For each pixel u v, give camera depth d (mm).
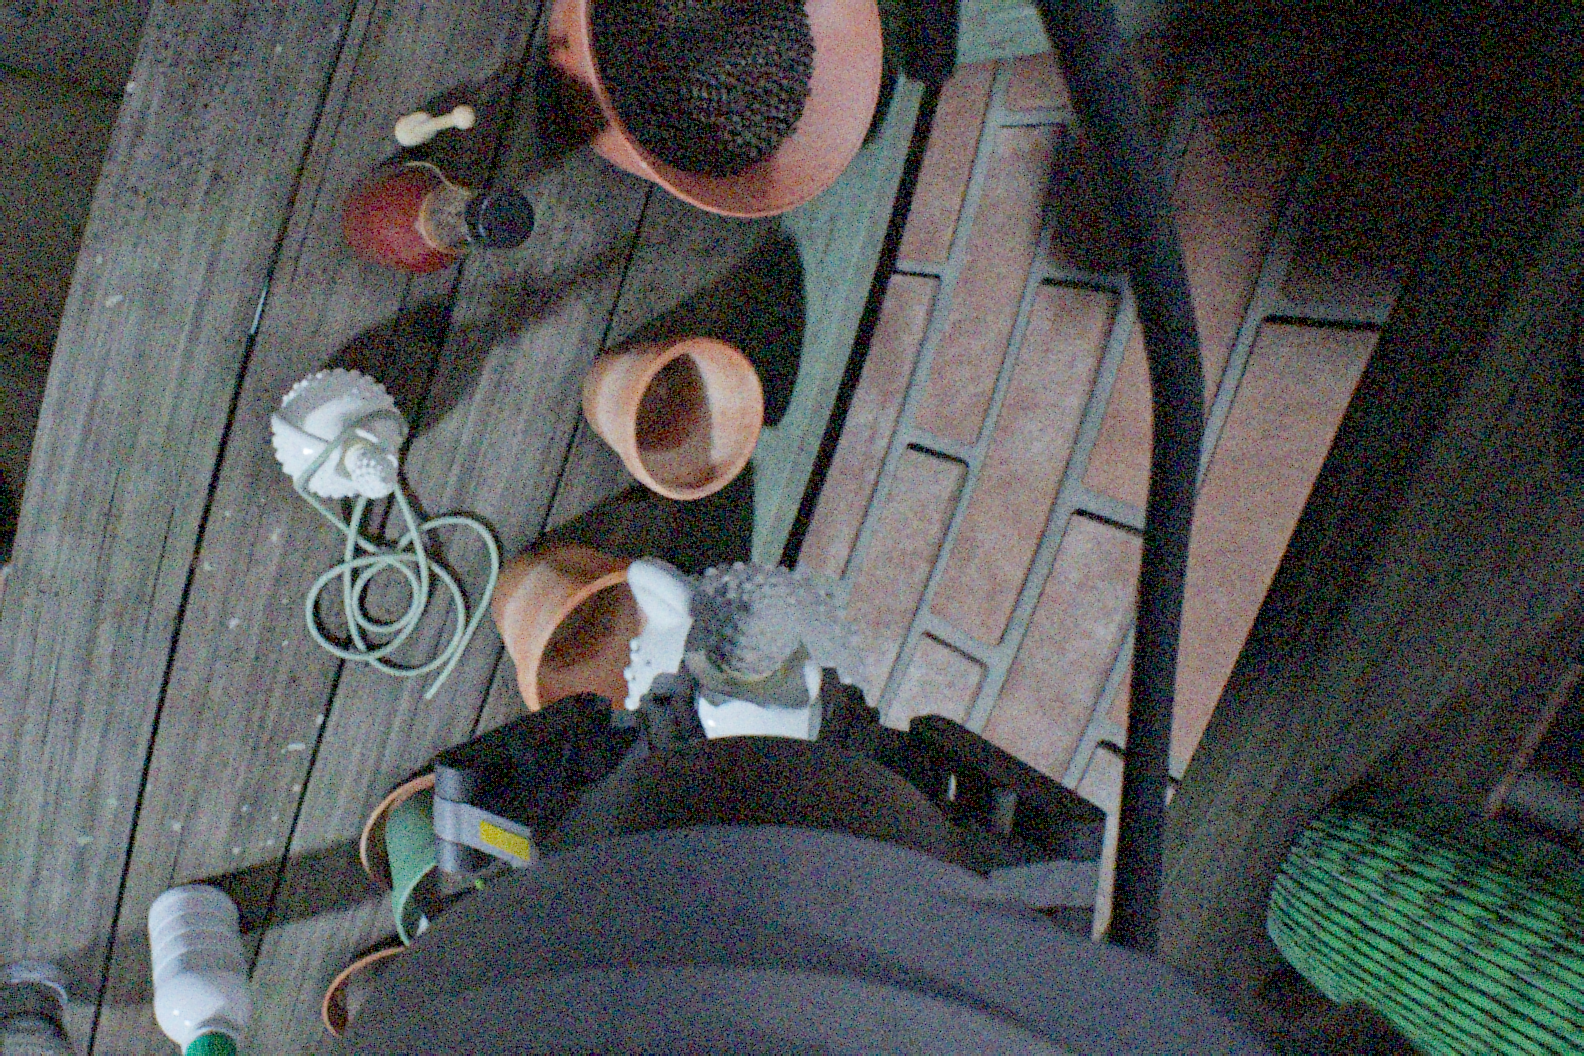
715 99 548
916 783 182
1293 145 381
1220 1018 53
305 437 494
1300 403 358
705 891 67
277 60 528
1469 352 203
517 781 179
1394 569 212
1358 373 341
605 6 518
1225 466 383
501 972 64
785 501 616
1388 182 346
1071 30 52
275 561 603
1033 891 133
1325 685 215
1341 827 226
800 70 569
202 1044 509
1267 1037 52
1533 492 227
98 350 535
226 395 567
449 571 646
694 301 658
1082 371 470
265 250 554
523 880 82
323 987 706
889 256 650
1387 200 345
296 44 529
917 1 59
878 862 69
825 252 617
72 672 576
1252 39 405
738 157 573
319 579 611
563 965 62
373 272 578
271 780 641
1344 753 230
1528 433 217
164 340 547
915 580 557
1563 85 200
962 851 105
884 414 617
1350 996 220
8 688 564
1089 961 57
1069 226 495
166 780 615
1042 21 54
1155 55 454
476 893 86
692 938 61
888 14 591
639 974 55
